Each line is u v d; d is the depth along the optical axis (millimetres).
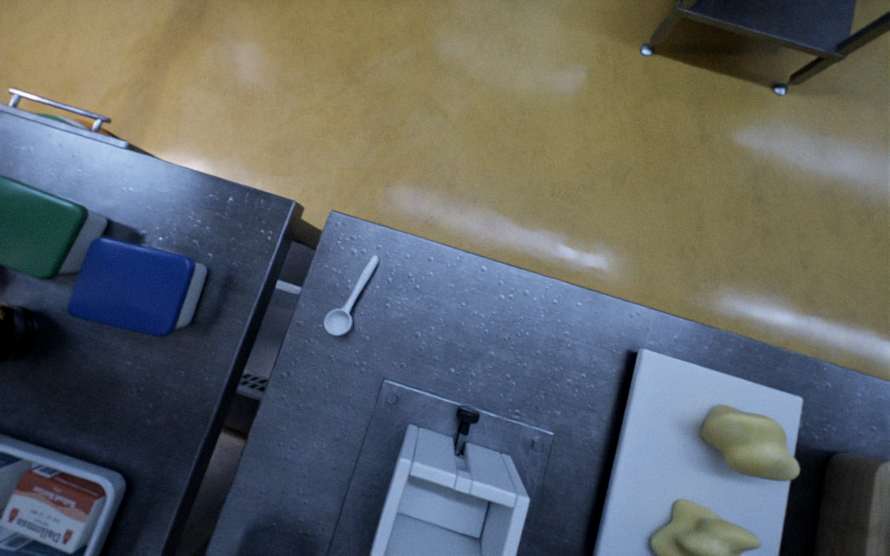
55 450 484
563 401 488
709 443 447
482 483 364
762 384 496
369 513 452
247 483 465
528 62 1519
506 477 395
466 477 366
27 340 490
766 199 1459
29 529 431
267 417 477
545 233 1419
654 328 504
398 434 466
